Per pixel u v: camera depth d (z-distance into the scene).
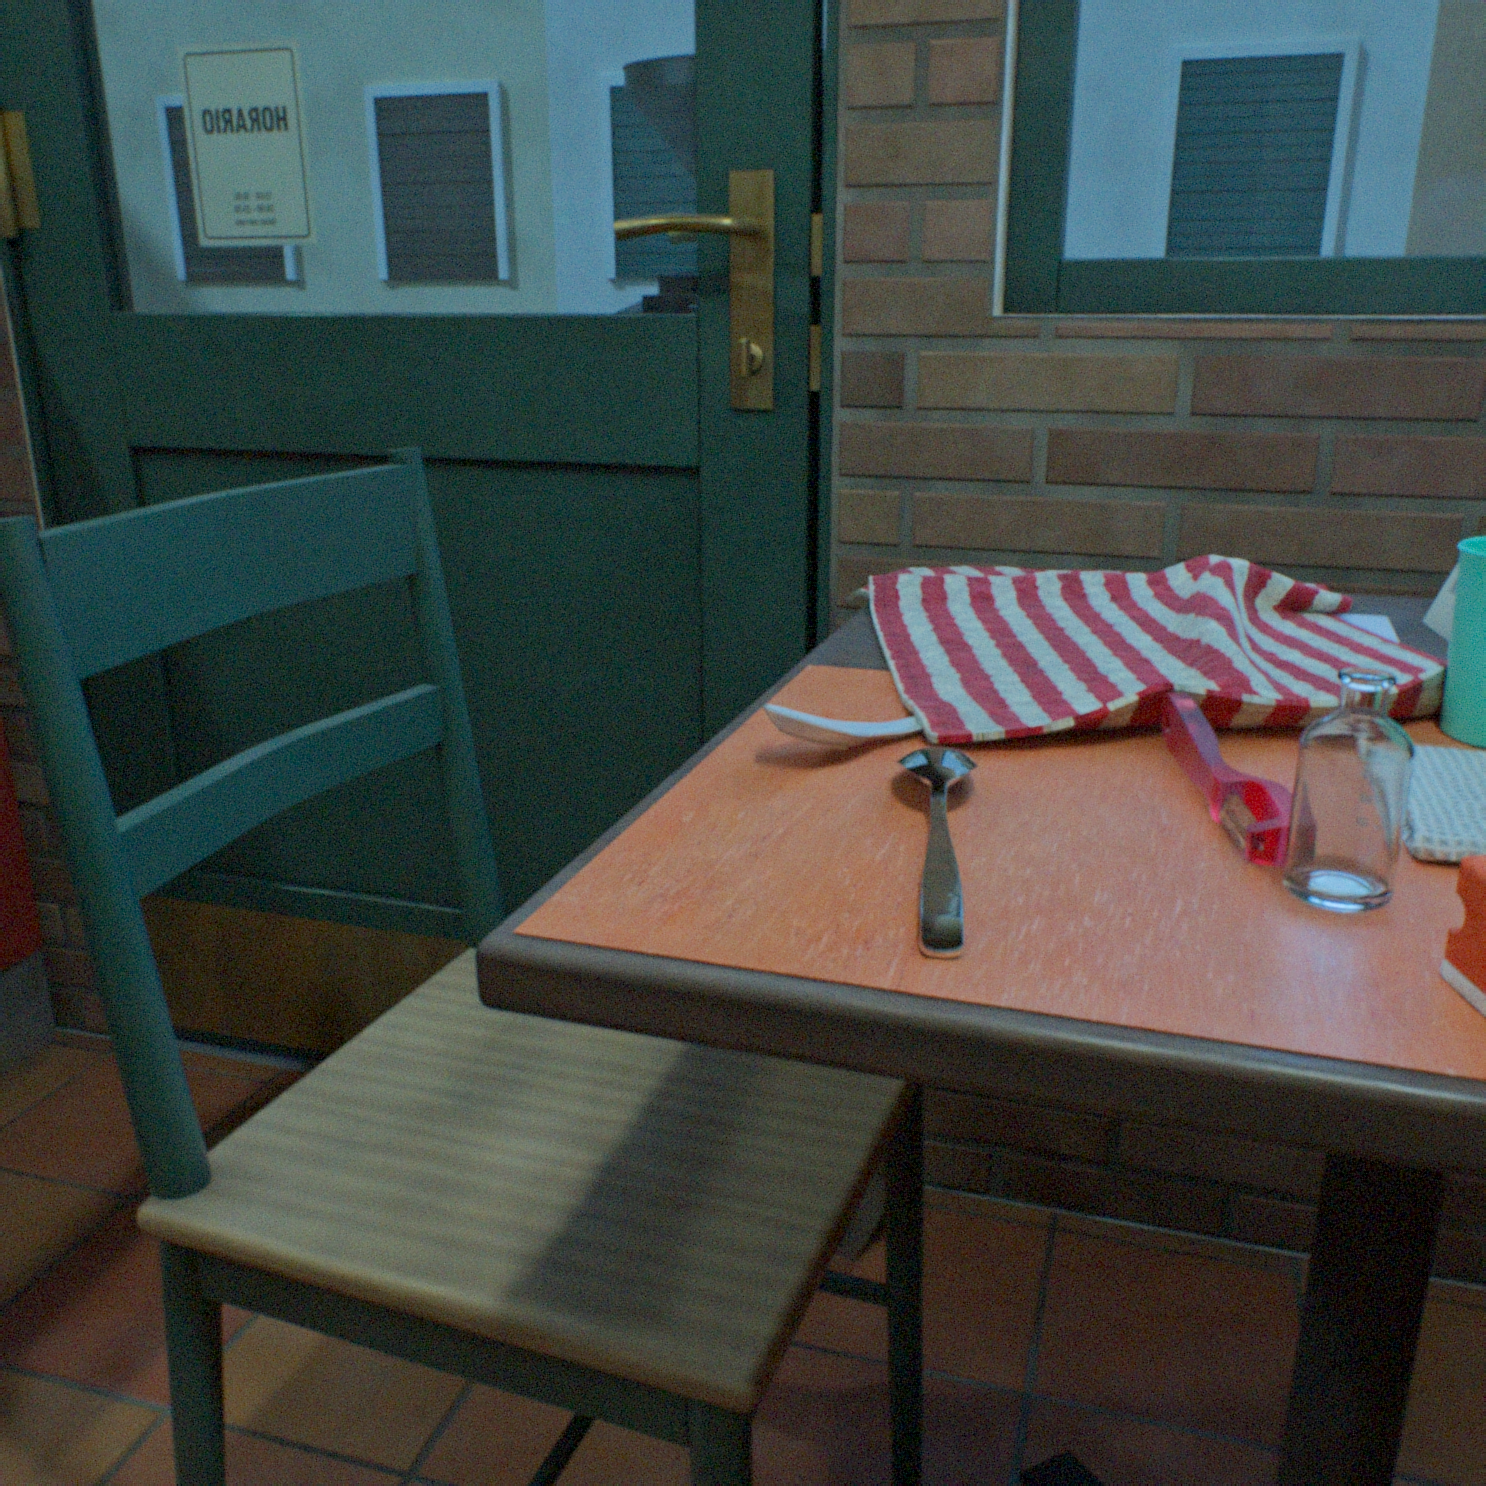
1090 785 0.653
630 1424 0.742
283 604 0.937
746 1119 0.897
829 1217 0.803
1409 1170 0.772
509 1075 0.948
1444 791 0.616
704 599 1.455
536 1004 0.497
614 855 0.573
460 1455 1.215
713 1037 0.477
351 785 1.677
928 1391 1.285
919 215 1.267
